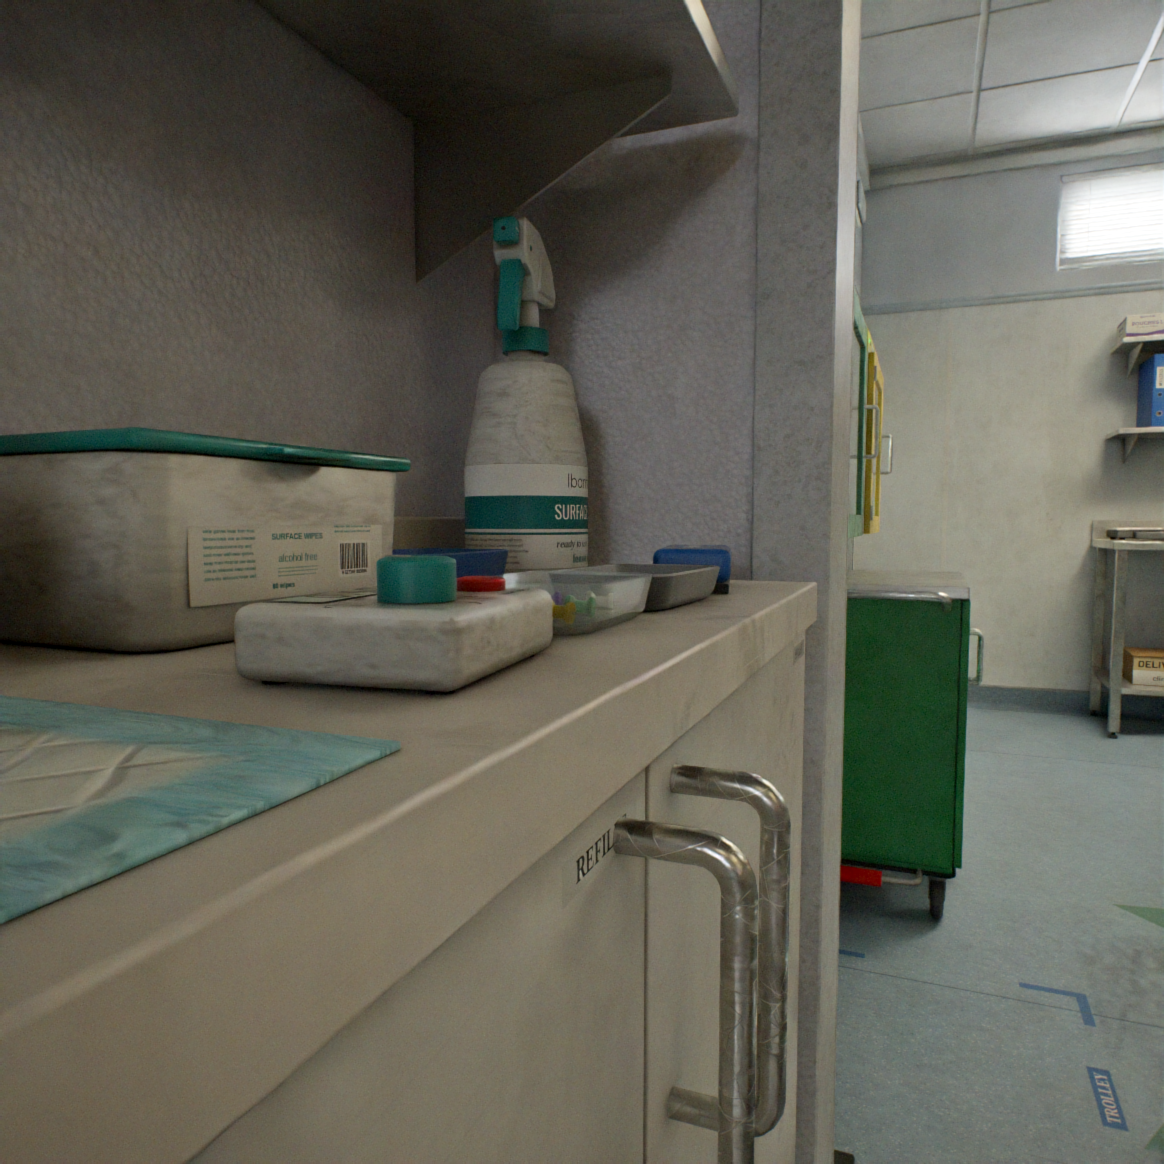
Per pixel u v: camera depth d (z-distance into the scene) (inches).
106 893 4.24
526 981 8.12
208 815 5.15
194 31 18.29
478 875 6.51
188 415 18.42
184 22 18.05
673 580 17.05
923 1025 63.57
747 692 17.79
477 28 20.74
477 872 6.50
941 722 77.36
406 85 23.45
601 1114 10.18
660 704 10.86
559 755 7.89
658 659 11.38
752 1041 9.87
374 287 24.36
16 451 11.99
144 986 3.73
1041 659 169.21
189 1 18.15
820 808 27.57
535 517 24.46
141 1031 3.72
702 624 15.24
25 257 15.05
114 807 5.29
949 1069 58.49
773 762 21.13
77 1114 3.45
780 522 27.40
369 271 24.13
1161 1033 62.67
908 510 176.47
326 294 22.46
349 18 20.34
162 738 6.97
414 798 5.73
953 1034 62.47
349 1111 5.63
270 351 20.63
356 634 9.02
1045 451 166.39
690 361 28.41
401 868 5.54
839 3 25.67
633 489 29.47
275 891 4.47
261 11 20.06
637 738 10.03
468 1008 7.08
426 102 24.40
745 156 27.27
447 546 27.24
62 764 6.23
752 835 18.78
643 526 29.43
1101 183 160.94
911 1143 51.56
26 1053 3.24
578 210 29.50
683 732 11.94
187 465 11.81
